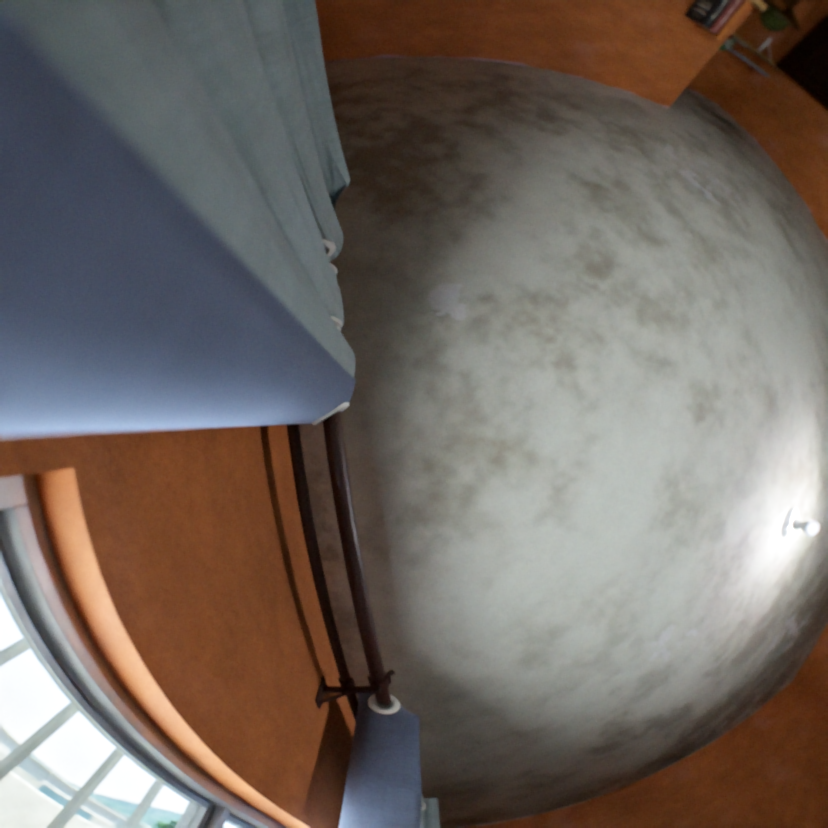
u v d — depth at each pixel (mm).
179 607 217
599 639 641
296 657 413
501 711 641
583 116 641
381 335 641
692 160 641
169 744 146
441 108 641
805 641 641
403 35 493
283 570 459
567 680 641
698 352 641
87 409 76
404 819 176
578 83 641
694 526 641
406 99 641
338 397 407
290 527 527
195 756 151
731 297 641
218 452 341
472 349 641
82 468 158
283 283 179
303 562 555
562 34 348
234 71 72
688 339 641
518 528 641
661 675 641
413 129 641
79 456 157
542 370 641
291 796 191
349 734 512
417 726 420
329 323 338
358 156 641
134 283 63
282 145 171
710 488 641
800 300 641
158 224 60
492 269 641
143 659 153
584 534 641
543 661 641
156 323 79
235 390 152
